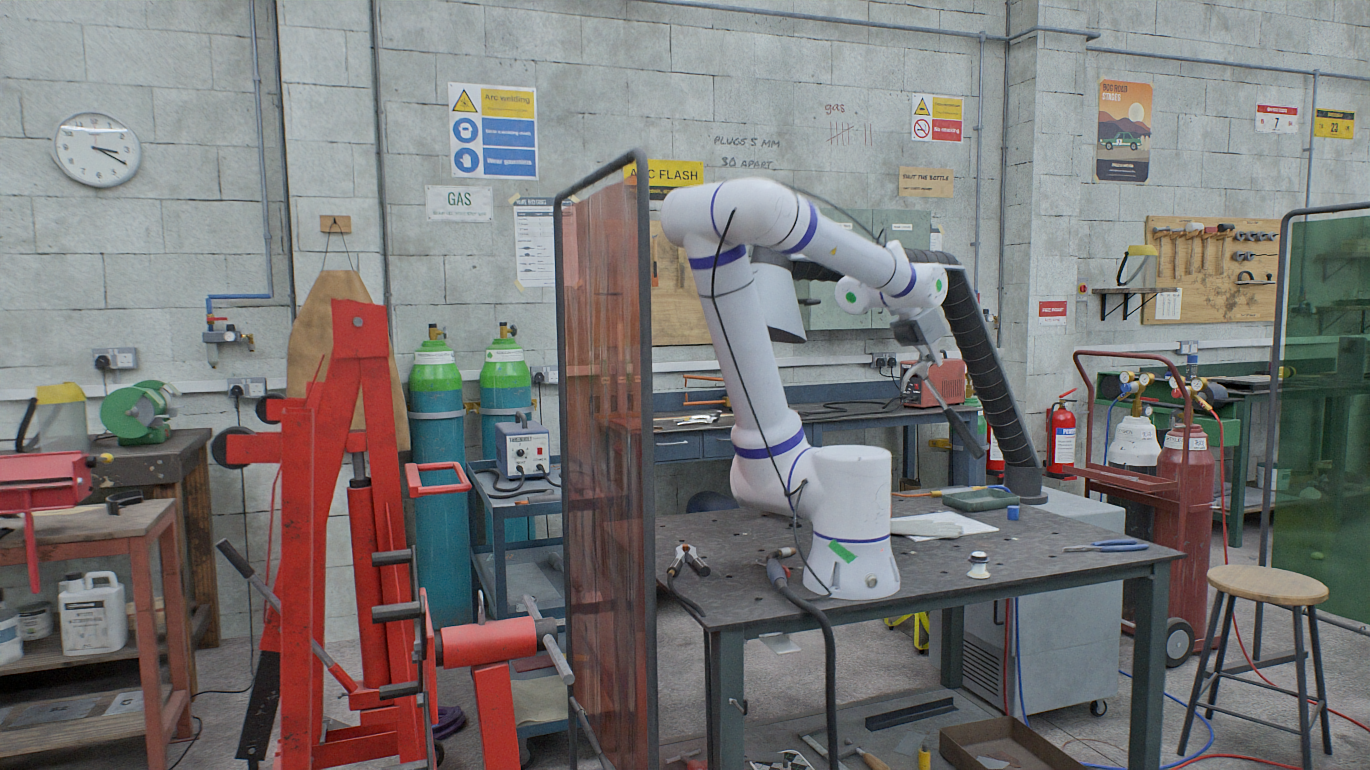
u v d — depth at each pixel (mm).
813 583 1738
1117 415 5374
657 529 2236
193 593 3684
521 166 3967
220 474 3673
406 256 3842
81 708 2688
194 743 2848
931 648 3157
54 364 3428
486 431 3820
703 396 4359
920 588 1753
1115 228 5217
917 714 2532
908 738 2396
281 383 3690
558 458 3333
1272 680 3197
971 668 2944
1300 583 2567
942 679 2729
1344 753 2685
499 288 3995
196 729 2943
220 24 3503
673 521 2314
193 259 3556
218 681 3318
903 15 4573
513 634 1491
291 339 3417
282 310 3689
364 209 3562
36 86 3315
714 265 1618
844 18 4397
